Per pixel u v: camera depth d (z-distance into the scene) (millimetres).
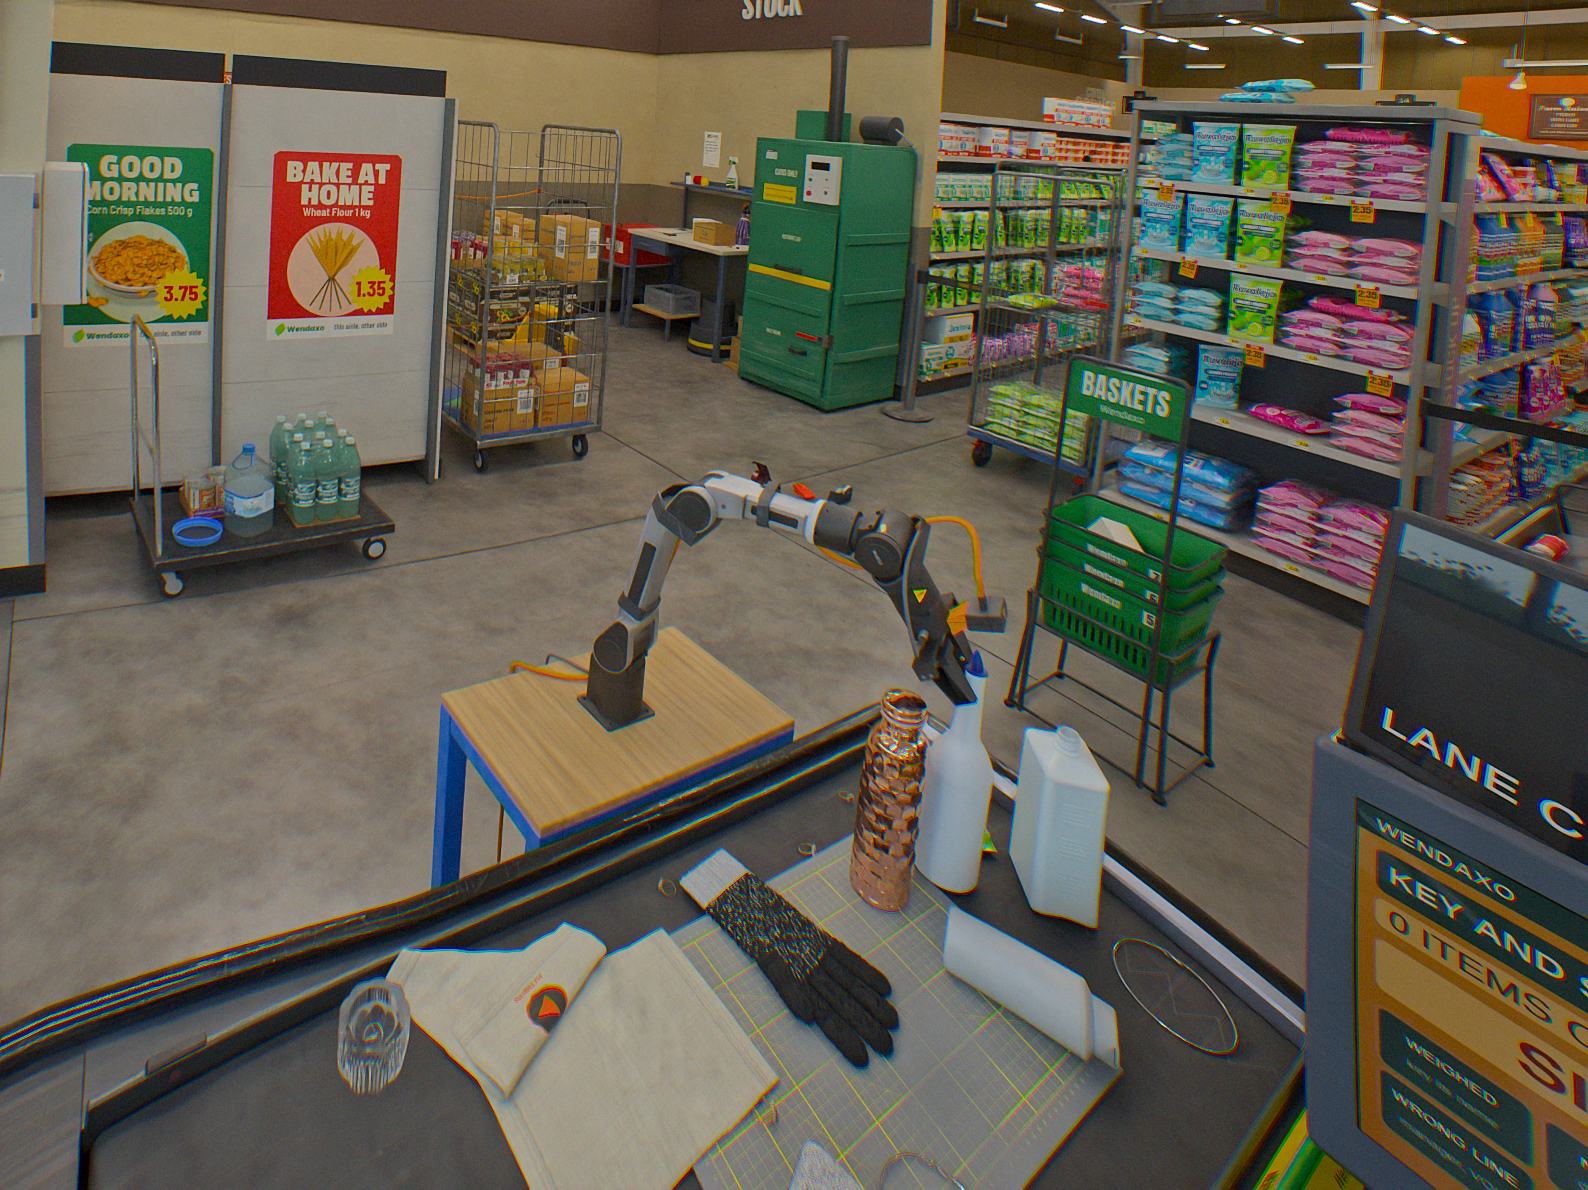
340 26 6784
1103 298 3930
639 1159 690
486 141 7437
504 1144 695
